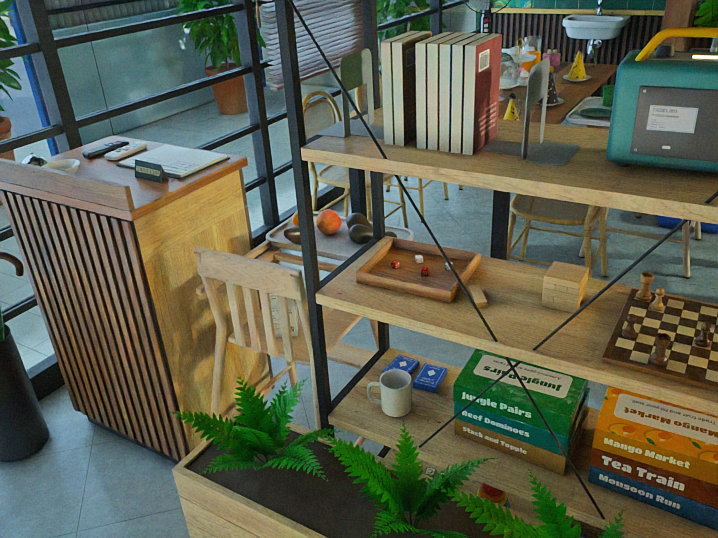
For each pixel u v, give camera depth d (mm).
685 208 974
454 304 1403
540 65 1142
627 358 1184
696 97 1001
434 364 1818
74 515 2101
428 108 1218
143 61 6181
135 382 2119
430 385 1707
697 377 1127
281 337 1960
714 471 1242
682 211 979
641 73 1024
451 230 3851
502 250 2939
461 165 1167
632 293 1382
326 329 1985
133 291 1869
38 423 2361
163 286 1889
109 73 5884
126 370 2097
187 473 1573
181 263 1934
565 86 3766
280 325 1939
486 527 1230
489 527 1232
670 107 1024
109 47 5829
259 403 1561
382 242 1691
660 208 994
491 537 1376
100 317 2050
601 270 3332
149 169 1910
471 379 1493
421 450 1527
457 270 1524
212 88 6453
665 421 1339
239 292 2202
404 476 1393
